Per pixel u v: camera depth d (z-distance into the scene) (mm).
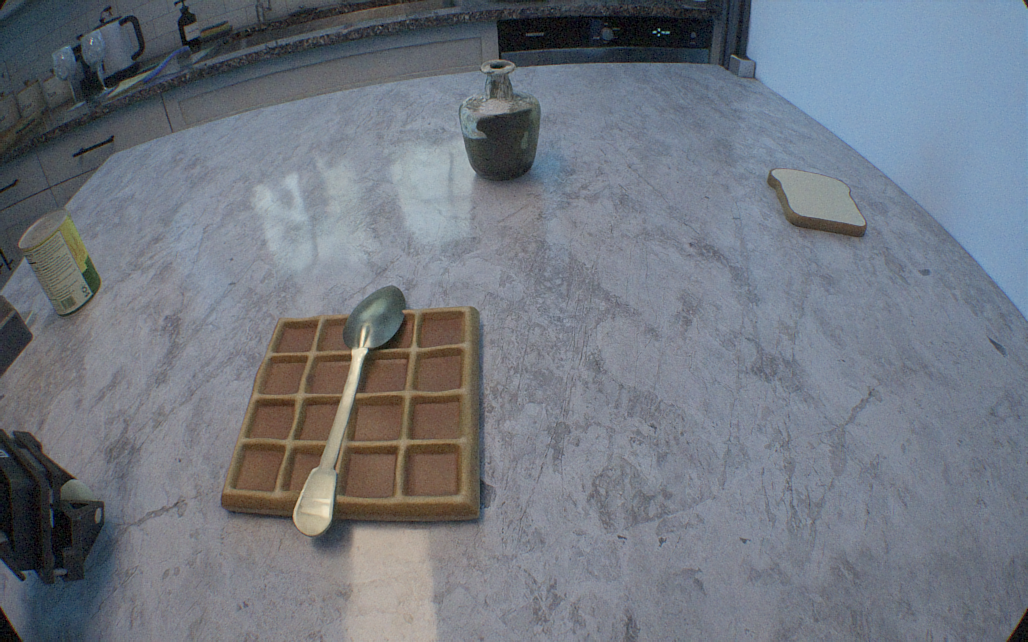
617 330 383
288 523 273
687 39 1243
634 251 454
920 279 412
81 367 369
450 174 573
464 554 262
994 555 202
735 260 440
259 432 310
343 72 1162
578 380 350
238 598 234
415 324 371
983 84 357
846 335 365
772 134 654
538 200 522
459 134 656
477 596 243
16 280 495
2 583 197
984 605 180
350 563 256
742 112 713
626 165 575
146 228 547
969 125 399
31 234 379
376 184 567
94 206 627
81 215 612
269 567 251
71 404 335
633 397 337
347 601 239
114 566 235
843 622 205
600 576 248
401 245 475
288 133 718
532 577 250
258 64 1083
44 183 1072
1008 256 377
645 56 1266
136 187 651
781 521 260
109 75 1183
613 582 245
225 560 251
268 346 360
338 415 312
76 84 1358
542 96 754
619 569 251
